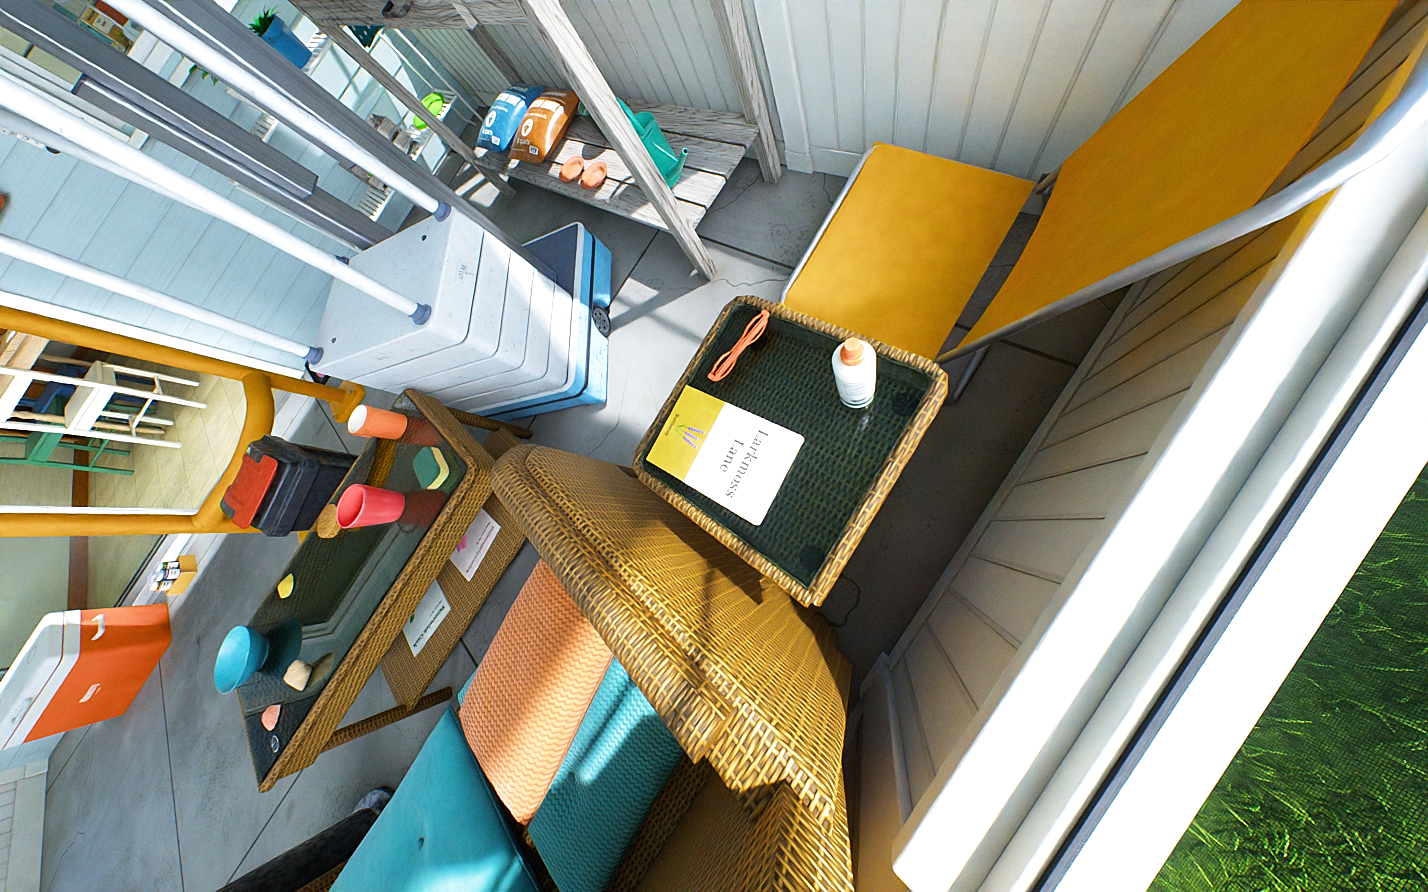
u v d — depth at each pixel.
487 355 0.948
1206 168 0.398
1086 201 0.609
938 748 0.438
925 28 0.774
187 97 0.749
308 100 0.729
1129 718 0.271
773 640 0.540
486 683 0.670
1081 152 0.696
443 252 0.868
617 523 0.598
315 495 1.263
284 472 1.191
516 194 1.966
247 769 1.624
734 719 0.377
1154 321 0.625
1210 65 0.485
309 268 2.185
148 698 2.096
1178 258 0.360
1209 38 0.505
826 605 0.942
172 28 0.546
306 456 1.244
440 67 2.182
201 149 0.786
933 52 0.803
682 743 0.359
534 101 1.499
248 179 0.854
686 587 0.532
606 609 0.432
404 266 0.923
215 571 2.171
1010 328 0.581
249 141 0.823
